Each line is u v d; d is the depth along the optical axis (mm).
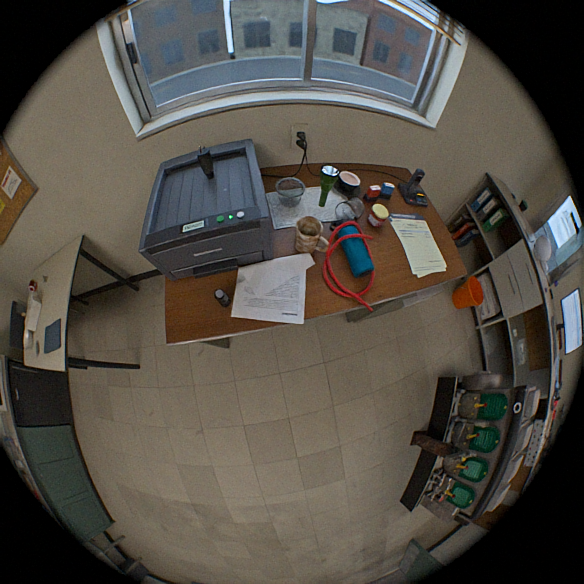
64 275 626
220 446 1015
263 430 1065
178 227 428
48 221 491
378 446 988
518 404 297
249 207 443
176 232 423
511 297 750
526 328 734
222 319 560
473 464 406
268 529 737
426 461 796
